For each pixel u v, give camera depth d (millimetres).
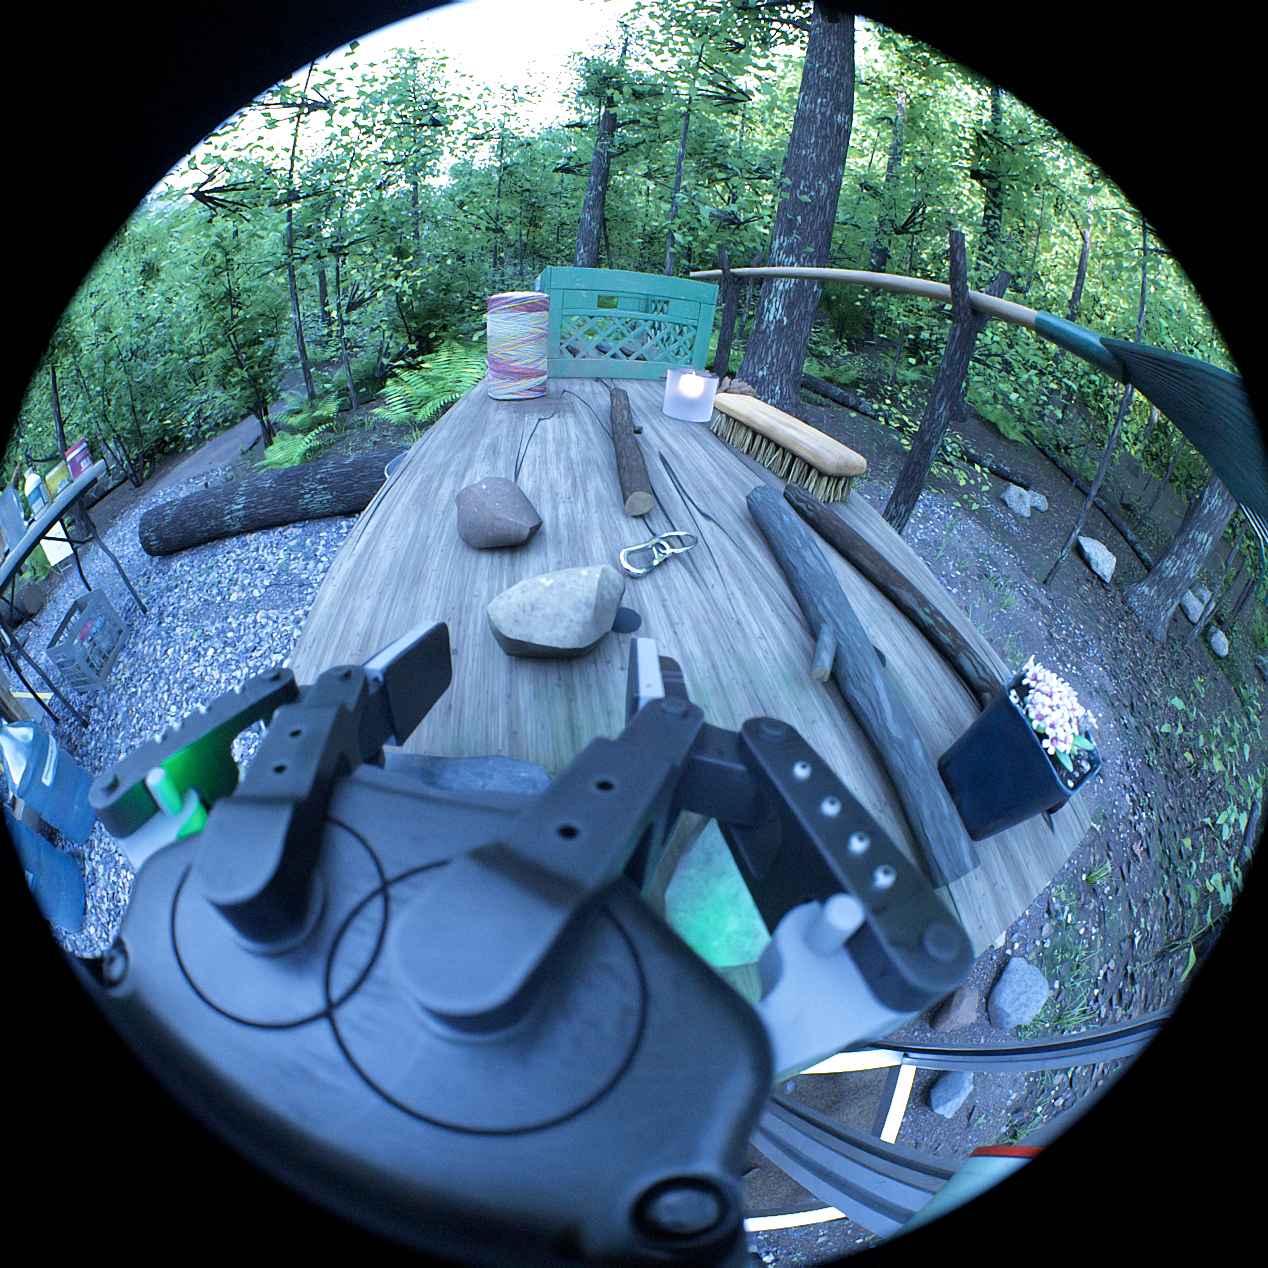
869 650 163
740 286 722
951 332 278
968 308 238
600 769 51
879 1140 66
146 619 853
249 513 1186
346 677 72
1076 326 128
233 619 957
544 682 163
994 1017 357
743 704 165
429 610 184
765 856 65
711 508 285
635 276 487
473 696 153
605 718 154
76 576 892
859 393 5235
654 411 468
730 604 210
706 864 93
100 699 547
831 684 178
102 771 409
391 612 180
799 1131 102
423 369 3224
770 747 66
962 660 184
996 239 1625
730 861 91
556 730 148
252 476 1179
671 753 63
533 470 304
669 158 2246
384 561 207
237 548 1231
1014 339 1985
